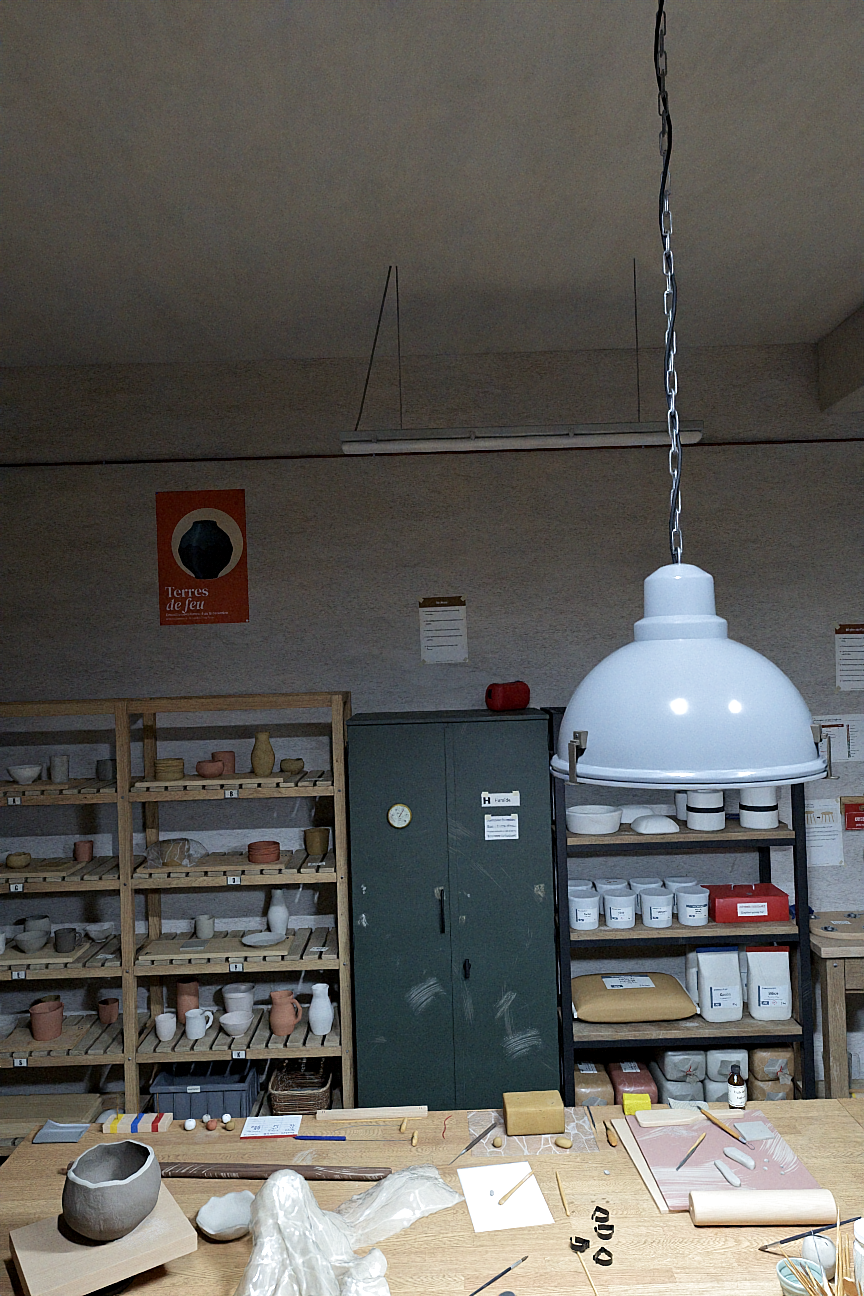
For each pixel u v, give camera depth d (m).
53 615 4.145
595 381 4.162
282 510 4.153
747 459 4.161
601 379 4.162
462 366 4.160
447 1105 3.636
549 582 4.154
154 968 3.740
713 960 3.801
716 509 4.159
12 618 4.145
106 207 2.743
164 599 4.146
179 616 4.146
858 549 4.159
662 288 3.486
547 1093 2.460
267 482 4.153
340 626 4.149
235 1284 1.861
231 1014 3.898
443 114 2.325
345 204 2.767
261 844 3.900
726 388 4.163
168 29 1.987
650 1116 2.404
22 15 1.933
